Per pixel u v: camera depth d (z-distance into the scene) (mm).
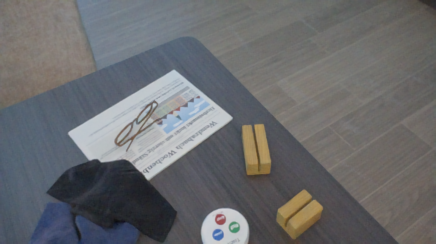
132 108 943
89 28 2560
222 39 2452
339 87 2142
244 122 914
